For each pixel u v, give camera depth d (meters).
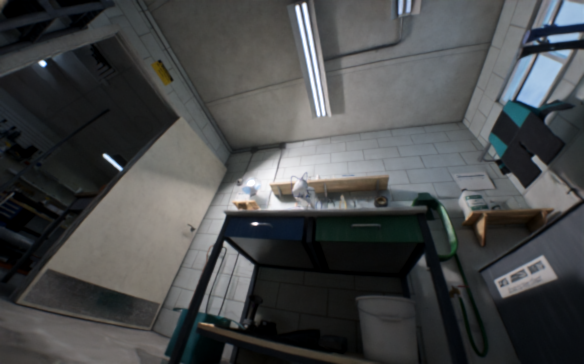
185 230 1.964
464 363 0.514
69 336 0.740
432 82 1.859
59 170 3.821
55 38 1.096
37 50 1.005
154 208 1.702
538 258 0.684
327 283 1.410
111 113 3.031
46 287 0.971
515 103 1.018
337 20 1.634
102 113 2.933
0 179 2.925
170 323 1.524
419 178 1.776
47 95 2.931
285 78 2.152
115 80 2.512
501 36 1.349
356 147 2.355
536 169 0.909
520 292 0.774
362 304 0.861
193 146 2.242
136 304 1.406
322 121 2.501
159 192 1.772
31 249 1.349
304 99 2.311
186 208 2.022
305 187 1.407
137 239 1.519
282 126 2.679
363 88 2.070
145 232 1.590
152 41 1.838
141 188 1.622
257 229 1.158
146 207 1.636
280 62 2.023
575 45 0.697
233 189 2.514
